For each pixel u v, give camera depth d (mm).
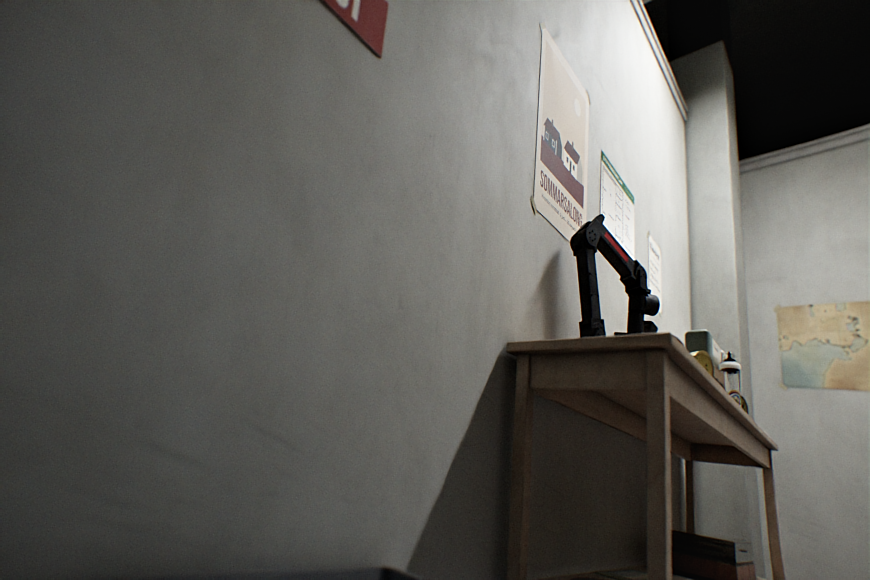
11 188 592
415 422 1090
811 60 4084
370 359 1002
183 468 709
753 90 4416
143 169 699
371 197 1042
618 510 1940
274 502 815
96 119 659
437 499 1125
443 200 1235
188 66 762
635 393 1631
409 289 1110
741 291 3074
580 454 1718
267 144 860
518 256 1503
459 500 1186
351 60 1030
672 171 3045
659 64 3004
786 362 3340
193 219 750
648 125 2715
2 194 587
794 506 3151
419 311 1130
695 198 3254
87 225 641
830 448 3106
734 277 2978
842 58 4067
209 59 789
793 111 4581
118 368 655
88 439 623
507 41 1556
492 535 1278
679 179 3170
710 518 2776
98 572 623
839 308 3227
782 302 3437
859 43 3959
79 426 617
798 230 3472
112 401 646
